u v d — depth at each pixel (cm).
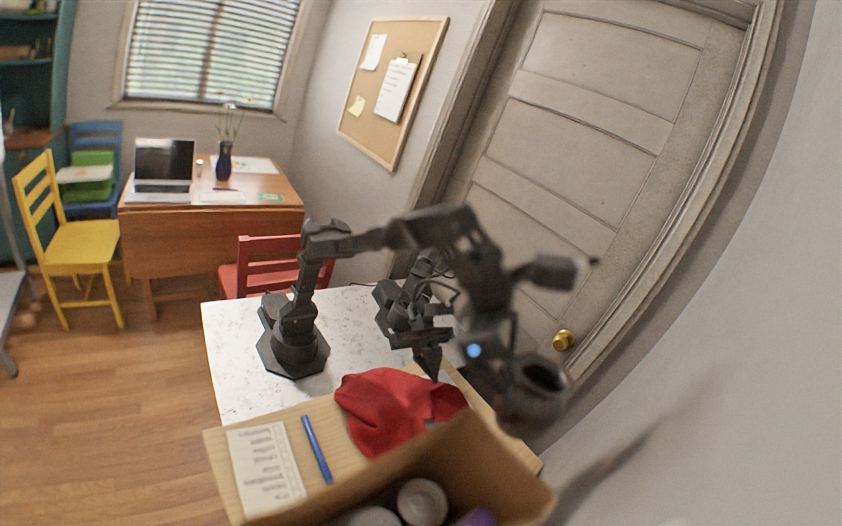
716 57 47.5
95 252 94.9
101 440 67.6
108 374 91.5
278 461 40.3
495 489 32.0
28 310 79.3
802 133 21.2
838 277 7.7
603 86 74.1
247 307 84.2
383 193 137.6
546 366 36.7
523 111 95.2
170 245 111.6
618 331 66.0
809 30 21.3
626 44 66.1
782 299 14.4
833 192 10.6
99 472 57.3
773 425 7.9
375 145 138.0
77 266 86.0
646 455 21.1
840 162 10.0
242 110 192.0
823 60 14.9
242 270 91.9
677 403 23.9
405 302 70.4
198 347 131.5
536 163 94.0
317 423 50.0
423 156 113.8
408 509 33.5
